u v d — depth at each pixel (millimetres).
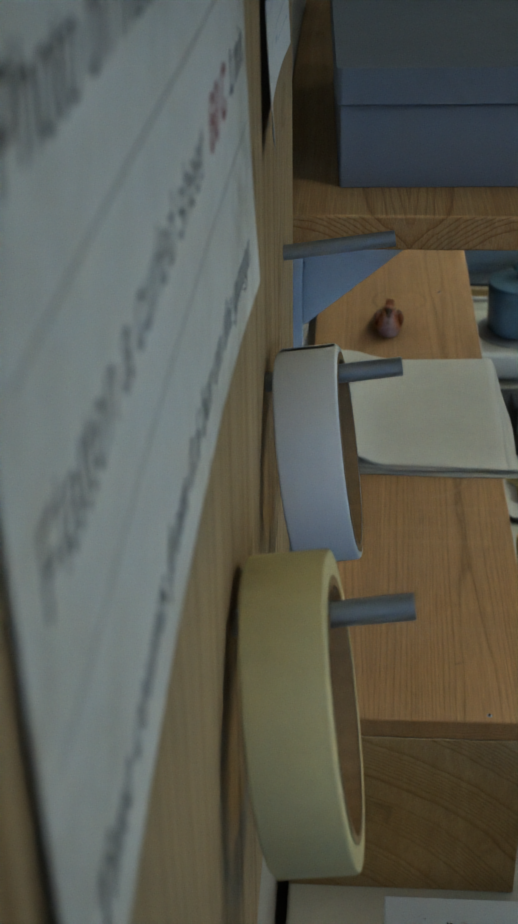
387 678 1055
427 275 1750
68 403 161
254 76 455
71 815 162
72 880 162
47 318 149
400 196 848
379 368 535
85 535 172
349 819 392
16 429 136
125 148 198
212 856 362
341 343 1579
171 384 254
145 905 239
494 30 900
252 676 379
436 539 1222
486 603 1137
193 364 288
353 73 824
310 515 524
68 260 160
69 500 162
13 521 135
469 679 1053
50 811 151
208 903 353
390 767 1039
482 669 1063
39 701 146
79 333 167
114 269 191
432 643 1092
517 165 853
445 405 1427
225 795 398
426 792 1049
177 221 256
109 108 184
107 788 186
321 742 373
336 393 522
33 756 150
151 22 218
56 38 151
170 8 239
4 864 138
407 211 824
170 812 271
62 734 158
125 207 199
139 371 215
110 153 186
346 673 459
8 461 133
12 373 134
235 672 426
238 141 377
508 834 1065
